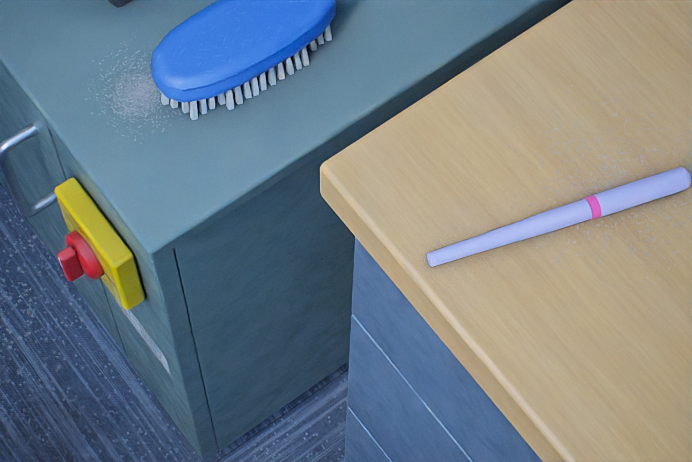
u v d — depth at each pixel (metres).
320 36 1.107
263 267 1.224
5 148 1.185
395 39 1.121
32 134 1.192
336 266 1.337
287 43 1.065
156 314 1.212
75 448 1.612
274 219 1.160
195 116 1.083
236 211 1.102
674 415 0.693
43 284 1.700
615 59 0.783
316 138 1.081
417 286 0.726
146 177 1.064
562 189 0.747
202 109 1.083
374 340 0.944
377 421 1.067
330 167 0.751
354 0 1.137
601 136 0.762
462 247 0.723
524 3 1.137
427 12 1.132
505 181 0.749
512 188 0.747
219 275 1.176
